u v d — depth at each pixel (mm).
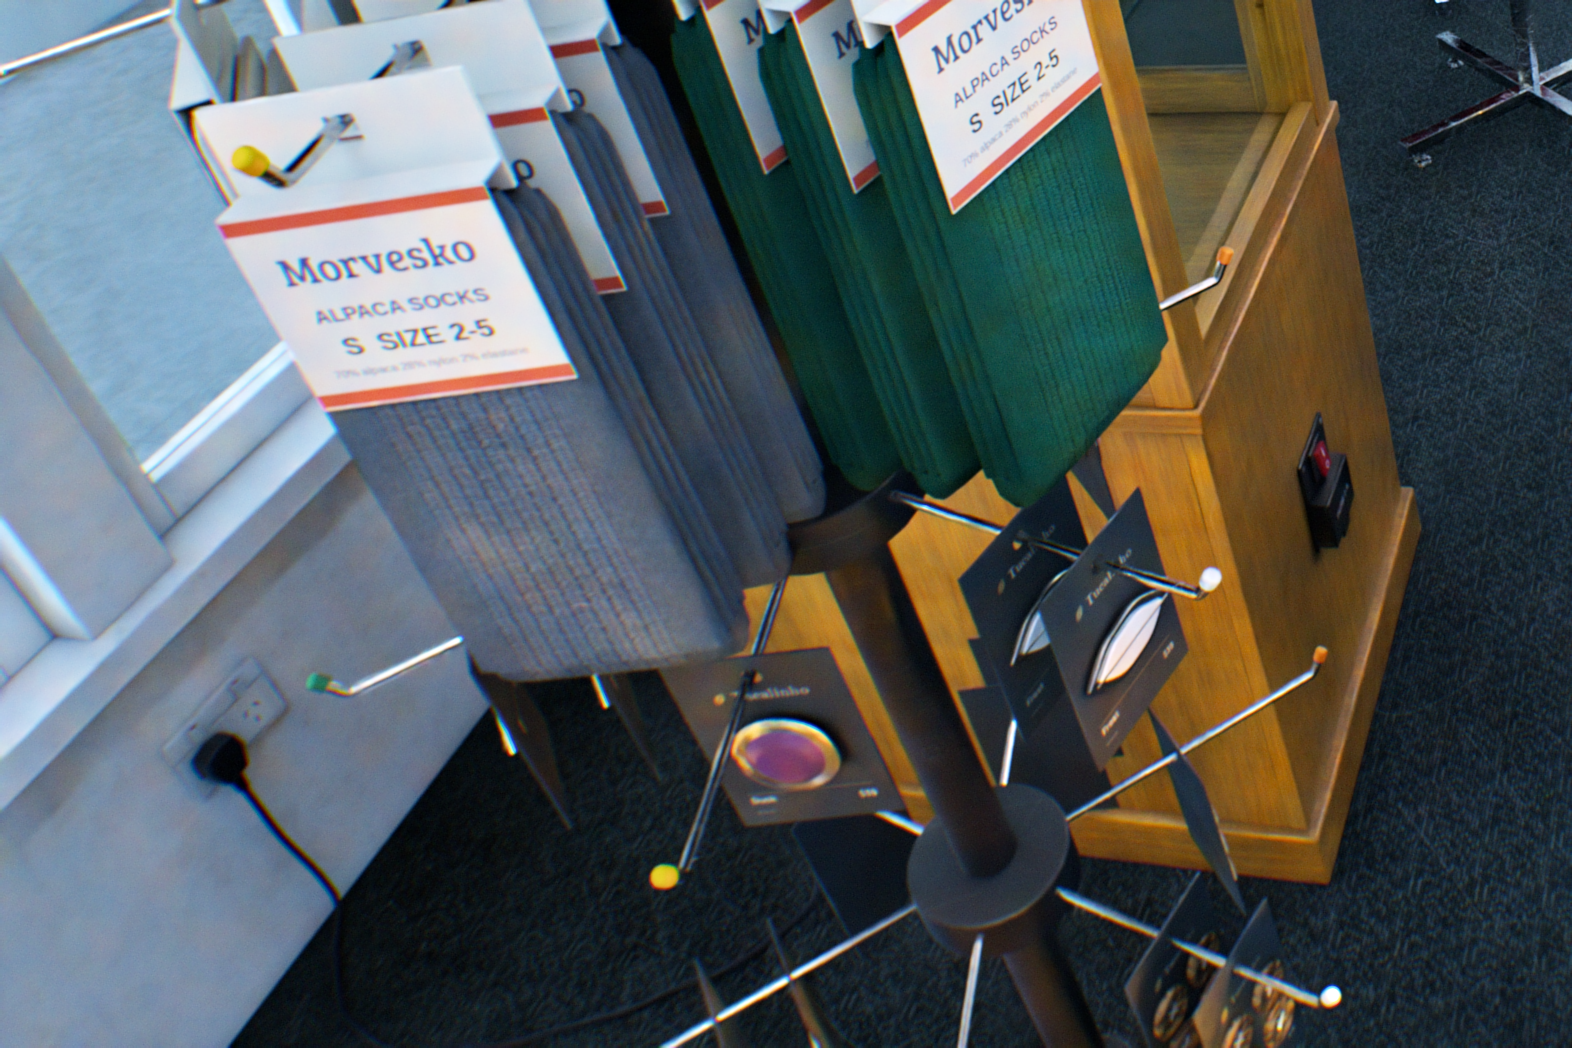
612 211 490
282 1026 1522
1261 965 815
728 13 523
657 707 1836
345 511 1683
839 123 516
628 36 596
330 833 1641
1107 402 591
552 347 452
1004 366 539
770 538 560
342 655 1670
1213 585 615
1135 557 674
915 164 501
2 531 1330
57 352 1420
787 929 1557
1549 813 1570
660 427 496
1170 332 1221
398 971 1564
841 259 545
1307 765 1515
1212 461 1292
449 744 1805
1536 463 2000
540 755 678
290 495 1575
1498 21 3003
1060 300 561
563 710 1848
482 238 433
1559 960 1434
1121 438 1292
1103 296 583
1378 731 1685
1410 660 1761
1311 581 1540
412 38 463
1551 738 1647
